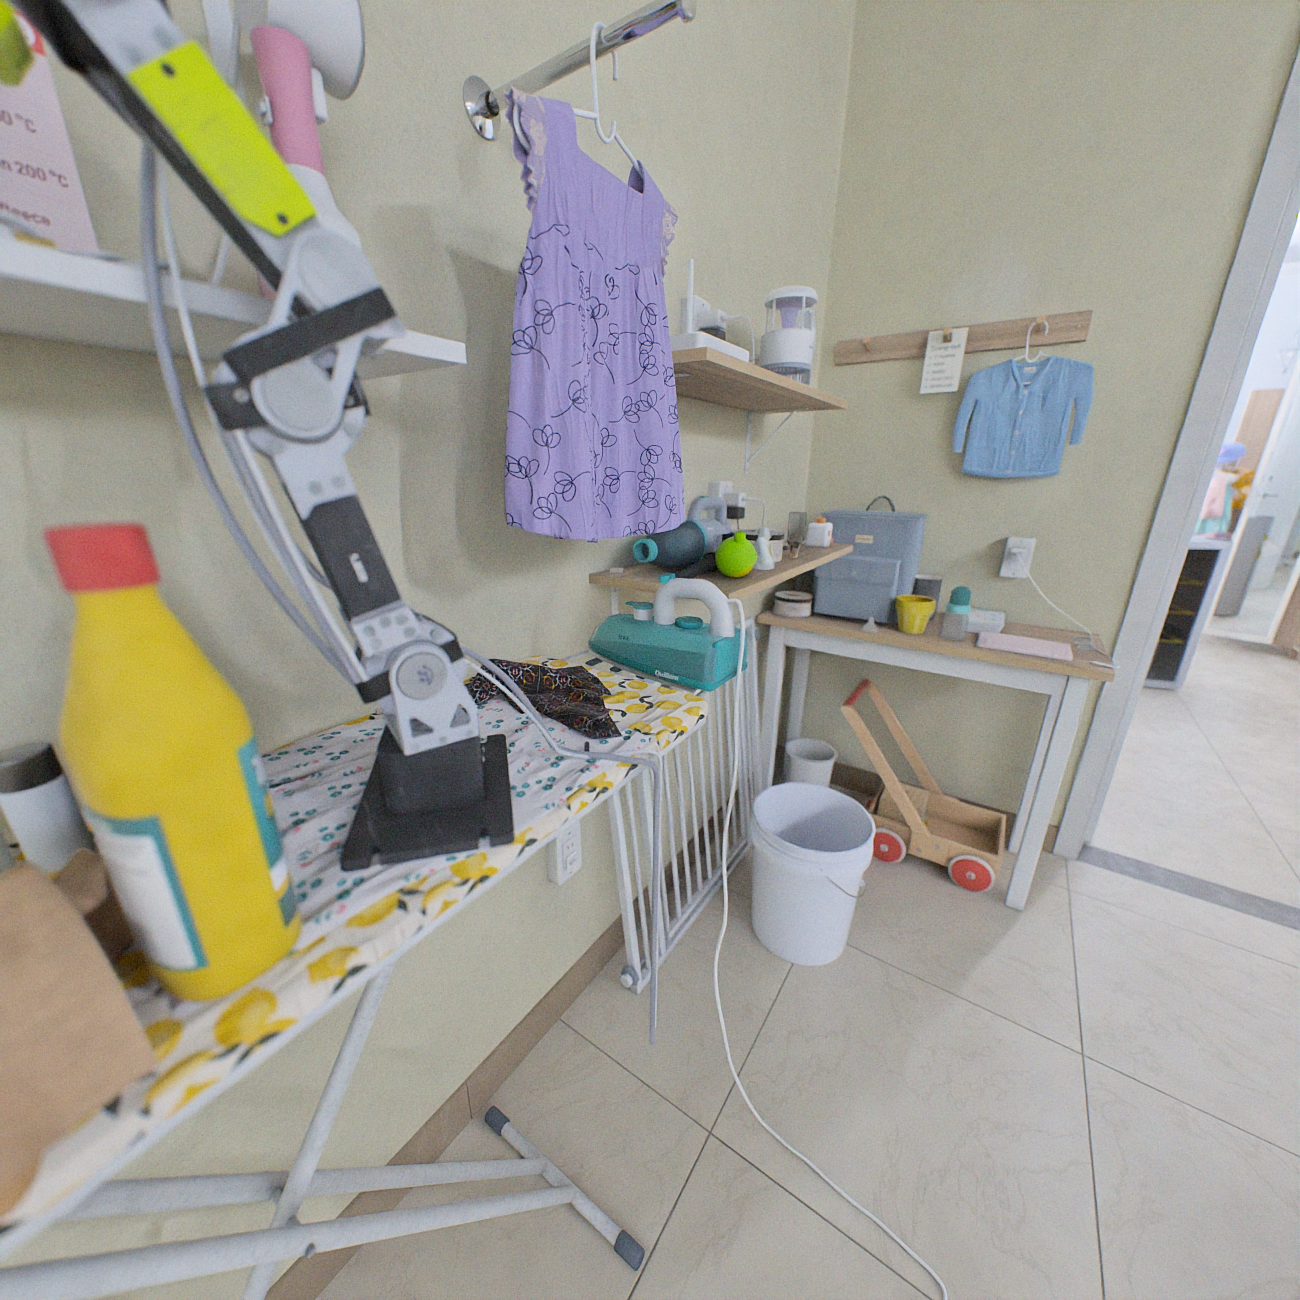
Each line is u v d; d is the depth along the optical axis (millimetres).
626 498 770
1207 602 2966
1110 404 1440
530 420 593
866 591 1630
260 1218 727
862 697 2028
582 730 602
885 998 1294
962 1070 1139
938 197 1531
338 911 364
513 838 431
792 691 2092
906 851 1724
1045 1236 892
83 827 411
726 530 1233
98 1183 246
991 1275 848
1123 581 1517
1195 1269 856
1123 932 1485
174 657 265
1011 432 1535
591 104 831
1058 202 1398
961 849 1624
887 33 1503
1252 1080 1124
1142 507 1456
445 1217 645
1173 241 1304
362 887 385
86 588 244
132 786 252
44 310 350
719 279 1221
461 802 461
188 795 266
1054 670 1326
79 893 292
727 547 971
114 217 447
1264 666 3564
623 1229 897
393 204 624
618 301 673
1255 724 2733
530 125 516
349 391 351
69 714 255
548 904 1135
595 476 716
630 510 778
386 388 657
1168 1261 865
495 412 793
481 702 679
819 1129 1035
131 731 249
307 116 447
